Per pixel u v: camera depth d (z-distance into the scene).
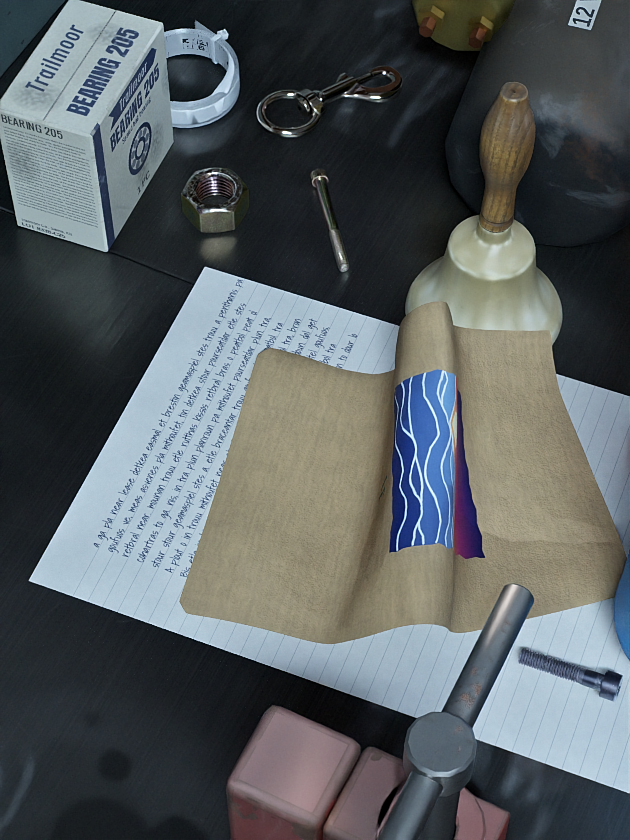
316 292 0.978
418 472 0.849
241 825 0.690
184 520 0.893
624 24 0.945
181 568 0.877
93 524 0.892
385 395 0.930
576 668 0.836
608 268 0.988
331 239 0.993
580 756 0.820
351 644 0.853
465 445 0.901
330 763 0.673
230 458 0.913
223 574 0.868
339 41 1.091
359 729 0.829
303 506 0.895
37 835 0.800
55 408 0.934
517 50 0.940
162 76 0.992
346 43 1.090
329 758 0.674
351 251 0.995
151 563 0.879
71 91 0.940
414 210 1.012
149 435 0.923
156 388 0.940
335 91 1.052
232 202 0.989
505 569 0.875
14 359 0.952
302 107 1.044
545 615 0.862
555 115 0.911
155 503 0.899
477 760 0.820
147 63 0.965
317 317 0.967
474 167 0.948
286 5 1.109
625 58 0.936
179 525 0.891
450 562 0.841
